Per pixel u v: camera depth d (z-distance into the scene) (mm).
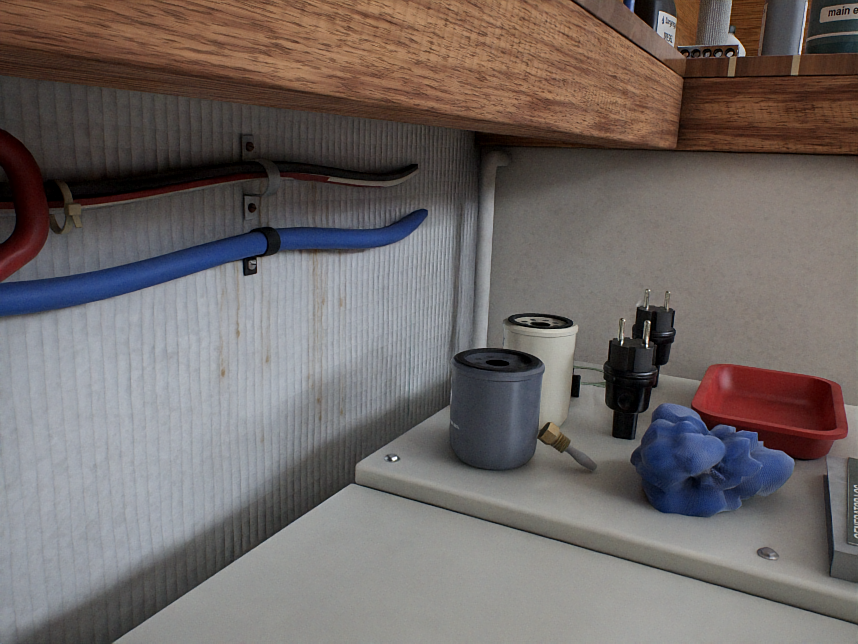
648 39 569
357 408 696
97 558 447
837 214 707
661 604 387
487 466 510
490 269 832
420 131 733
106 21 147
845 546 395
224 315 517
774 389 686
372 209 673
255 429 564
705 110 726
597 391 700
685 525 445
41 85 375
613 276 821
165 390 477
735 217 751
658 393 701
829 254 717
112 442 445
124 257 435
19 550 399
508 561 424
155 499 482
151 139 441
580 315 847
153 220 450
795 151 696
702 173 758
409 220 712
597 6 439
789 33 1120
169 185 442
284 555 421
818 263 723
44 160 382
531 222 855
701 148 734
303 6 200
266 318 558
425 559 423
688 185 767
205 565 534
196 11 167
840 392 630
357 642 348
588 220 823
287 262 572
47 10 136
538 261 860
